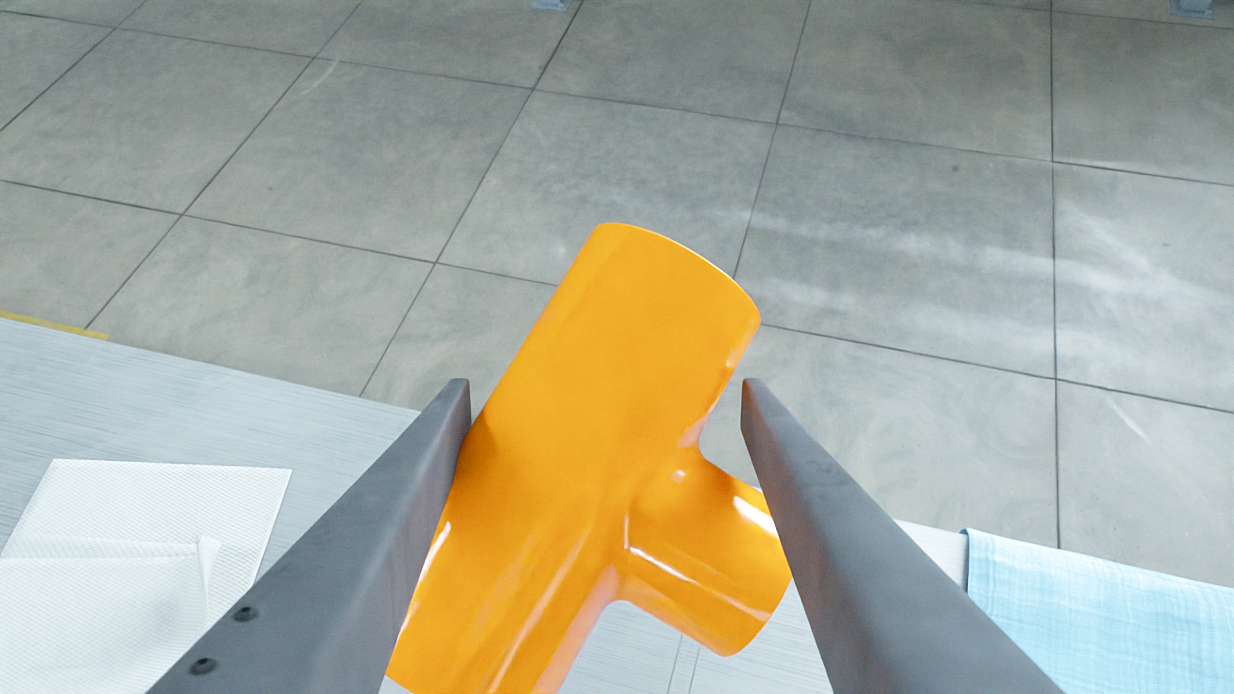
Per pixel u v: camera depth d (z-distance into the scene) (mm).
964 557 473
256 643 91
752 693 434
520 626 150
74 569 485
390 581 113
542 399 159
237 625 94
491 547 151
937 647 91
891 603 99
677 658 446
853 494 126
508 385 166
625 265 166
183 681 85
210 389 564
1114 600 448
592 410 157
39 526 506
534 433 157
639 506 160
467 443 165
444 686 145
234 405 555
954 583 104
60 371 578
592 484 155
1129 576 458
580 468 155
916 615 97
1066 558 467
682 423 165
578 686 440
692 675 441
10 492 523
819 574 114
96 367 579
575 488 154
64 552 493
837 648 106
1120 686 427
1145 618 442
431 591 150
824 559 112
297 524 502
